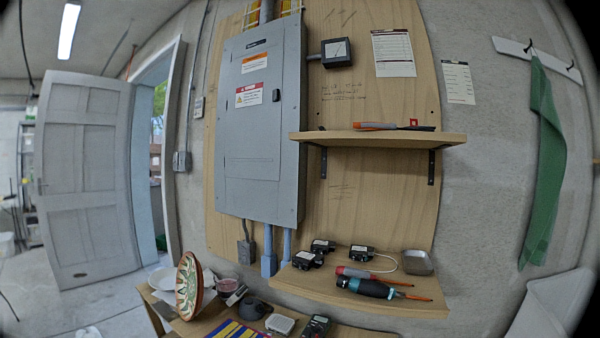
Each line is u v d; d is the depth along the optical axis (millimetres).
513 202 354
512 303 296
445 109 473
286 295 782
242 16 813
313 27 644
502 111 362
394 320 559
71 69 1382
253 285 869
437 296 298
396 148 547
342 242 642
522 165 331
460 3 356
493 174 400
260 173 664
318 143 553
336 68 619
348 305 339
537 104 246
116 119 1390
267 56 632
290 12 669
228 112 726
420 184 516
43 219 732
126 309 989
